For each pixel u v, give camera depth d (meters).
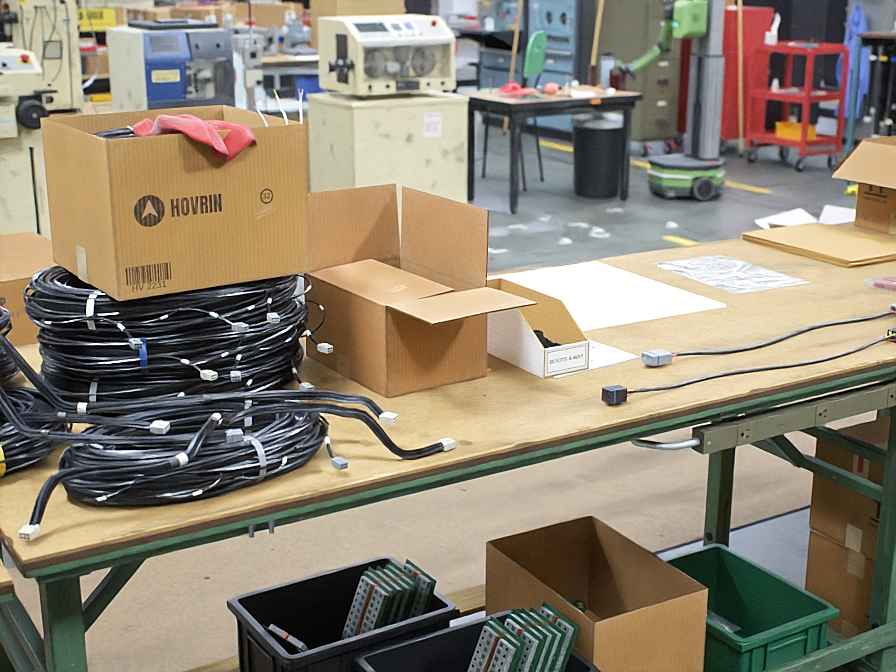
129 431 1.936
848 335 2.638
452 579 3.482
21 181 5.702
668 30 8.846
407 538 3.724
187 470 1.811
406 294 2.281
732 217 8.219
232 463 1.864
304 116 7.870
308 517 1.893
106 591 2.208
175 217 2.083
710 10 8.546
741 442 2.344
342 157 6.959
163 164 2.049
